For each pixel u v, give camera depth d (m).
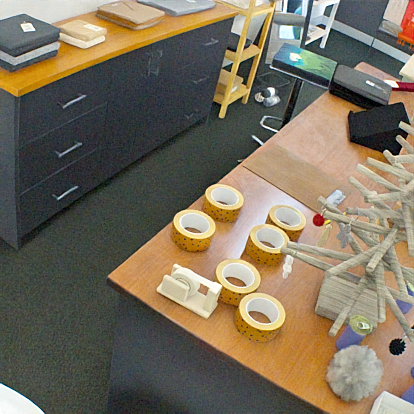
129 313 1.264
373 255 1.004
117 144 2.690
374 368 1.024
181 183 3.027
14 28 1.873
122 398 1.549
